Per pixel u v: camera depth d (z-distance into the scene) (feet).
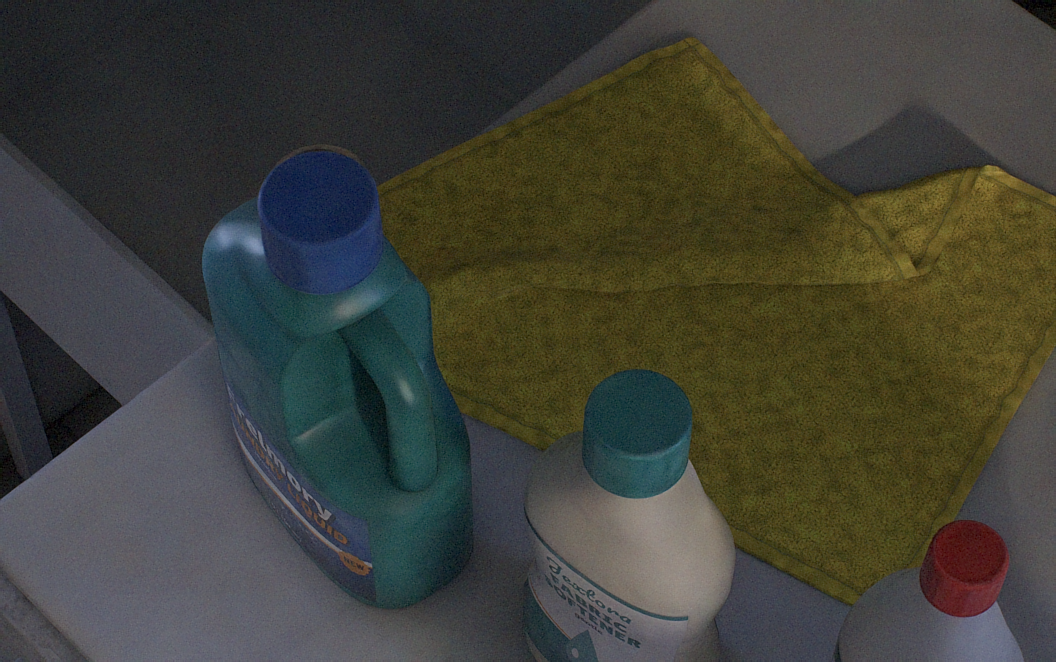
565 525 3.559
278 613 4.124
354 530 3.876
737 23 4.912
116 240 5.051
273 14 6.762
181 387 4.393
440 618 4.119
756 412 4.348
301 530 4.090
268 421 3.858
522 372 4.397
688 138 4.718
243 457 4.215
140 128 6.520
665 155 4.693
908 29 4.903
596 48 4.874
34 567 4.175
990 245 4.566
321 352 3.659
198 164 6.448
